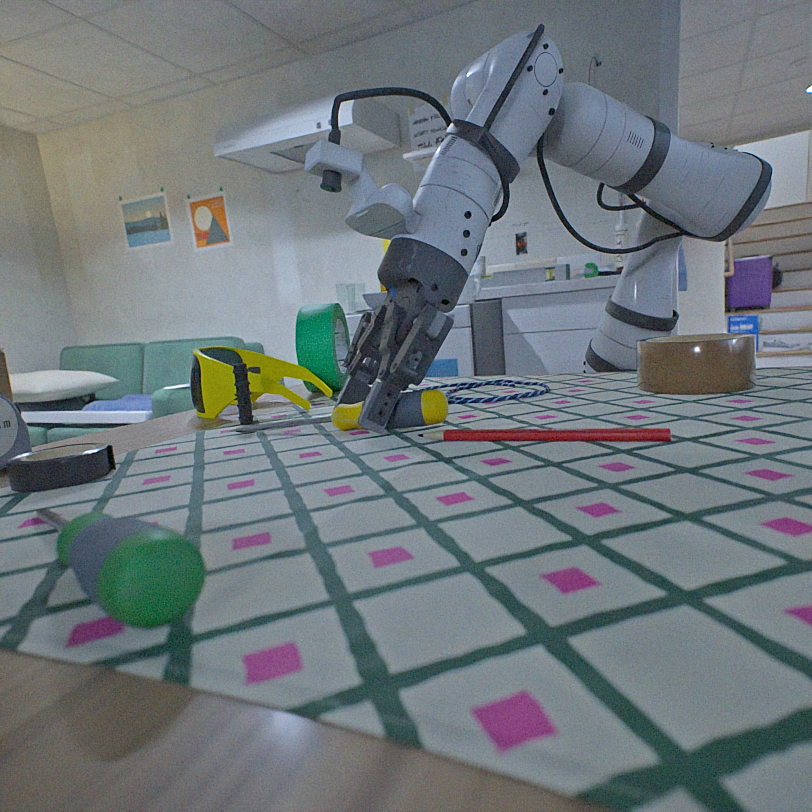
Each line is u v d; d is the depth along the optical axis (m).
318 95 2.966
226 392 0.622
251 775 0.130
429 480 0.330
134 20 2.560
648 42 2.326
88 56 2.858
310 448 0.440
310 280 3.162
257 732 0.142
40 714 0.160
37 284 3.817
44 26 2.600
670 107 2.312
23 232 3.758
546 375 0.763
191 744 0.141
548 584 0.199
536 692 0.146
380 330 0.496
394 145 2.791
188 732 0.145
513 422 0.475
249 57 2.924
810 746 0.127
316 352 0.731
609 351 0.776
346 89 2.896
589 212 2.502
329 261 3.092
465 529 0.253
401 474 0.345
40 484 0.383
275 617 0.192
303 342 0.731
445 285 0.470
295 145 2.676
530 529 0.247
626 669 0.152
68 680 0.173
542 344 2.039
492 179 0.487
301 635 0.180
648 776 0.120
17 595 0.232
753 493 0.272
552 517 0.259
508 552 0.226
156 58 2.894
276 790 0.125
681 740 0.129
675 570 0.203
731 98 4.266
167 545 0.183
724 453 0.340
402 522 0.268
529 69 0.473
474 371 1.859
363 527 0.266
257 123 2.653
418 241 0.467
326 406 0.649
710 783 0.118
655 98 2.341
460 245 0.474
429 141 2.755
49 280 3.883
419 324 0.433
